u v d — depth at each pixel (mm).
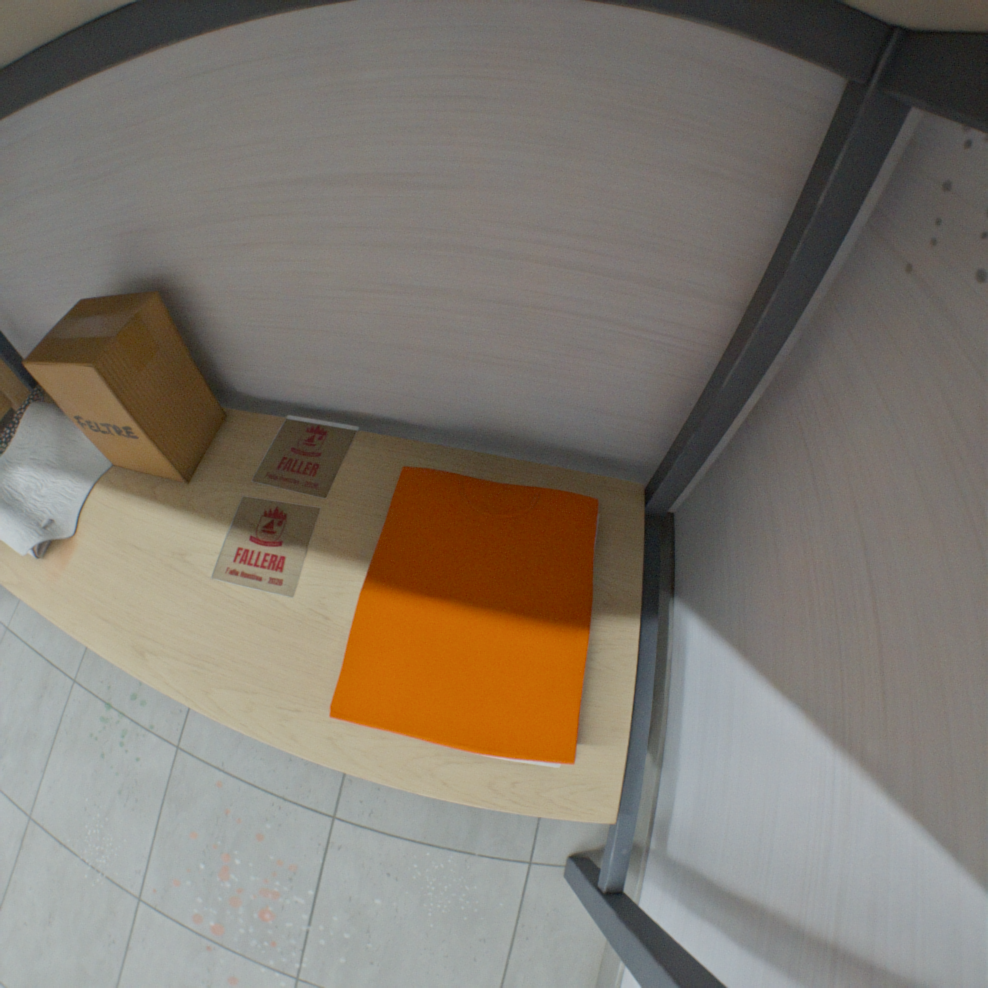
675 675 559
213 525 531
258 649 449
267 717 407
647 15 185
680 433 492
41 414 541
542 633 434
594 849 489
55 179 314
